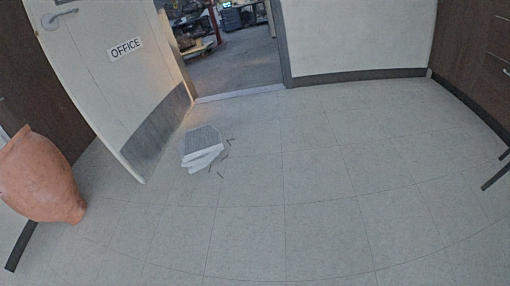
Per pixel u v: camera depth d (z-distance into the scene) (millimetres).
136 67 911
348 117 1028
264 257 553
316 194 705
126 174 1054
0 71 534
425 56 1095
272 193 757
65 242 651
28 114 864
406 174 644
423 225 462
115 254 607
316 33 1140
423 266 360
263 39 3371
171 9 6324
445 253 351
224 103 1494
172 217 747
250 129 1140
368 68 1265
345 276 437
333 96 1238
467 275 254
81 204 825
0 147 556
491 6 356
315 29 1121
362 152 807
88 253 604
